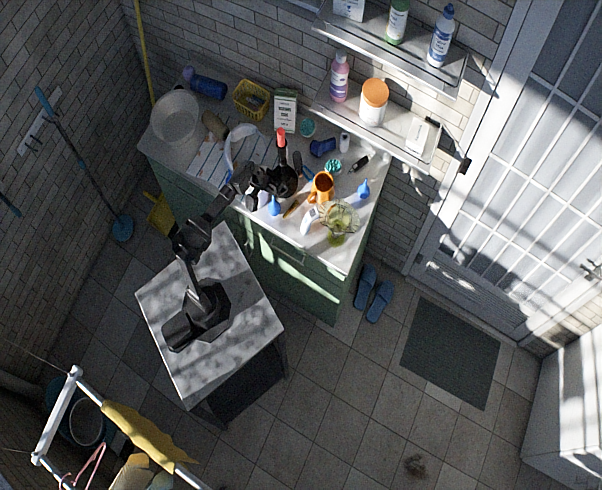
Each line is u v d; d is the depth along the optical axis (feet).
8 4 4.776
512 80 4.180
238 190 4.700
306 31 5.344
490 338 8.200
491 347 8.144
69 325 8.457
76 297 8.665
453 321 8.347
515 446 7.472
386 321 8.408
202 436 7.731
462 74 4.135
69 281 8.269
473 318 8.364
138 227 9.187
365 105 5.063
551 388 7.077
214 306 5.359
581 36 3.327
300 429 7.760
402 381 8.007
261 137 6.413
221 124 6.342
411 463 7.485
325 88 5.514
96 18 6.513
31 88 5.745
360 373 8.084
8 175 5.867
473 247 6.831
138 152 9.179
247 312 5.607
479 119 4.801
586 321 6.247
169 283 5.754
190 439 7.711
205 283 5.716
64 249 7.811
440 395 7.887
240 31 5.989
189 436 7.730
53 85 6.166
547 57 3.754
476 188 5.799
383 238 8.133
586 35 3.312
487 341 8.183
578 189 4.613
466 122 4.975
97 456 7.568
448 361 8.089
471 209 6.185
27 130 5.960
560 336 7.024
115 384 8.052
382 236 8.100
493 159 5.218
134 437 3.911
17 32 5.107
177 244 4.334
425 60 4.193
